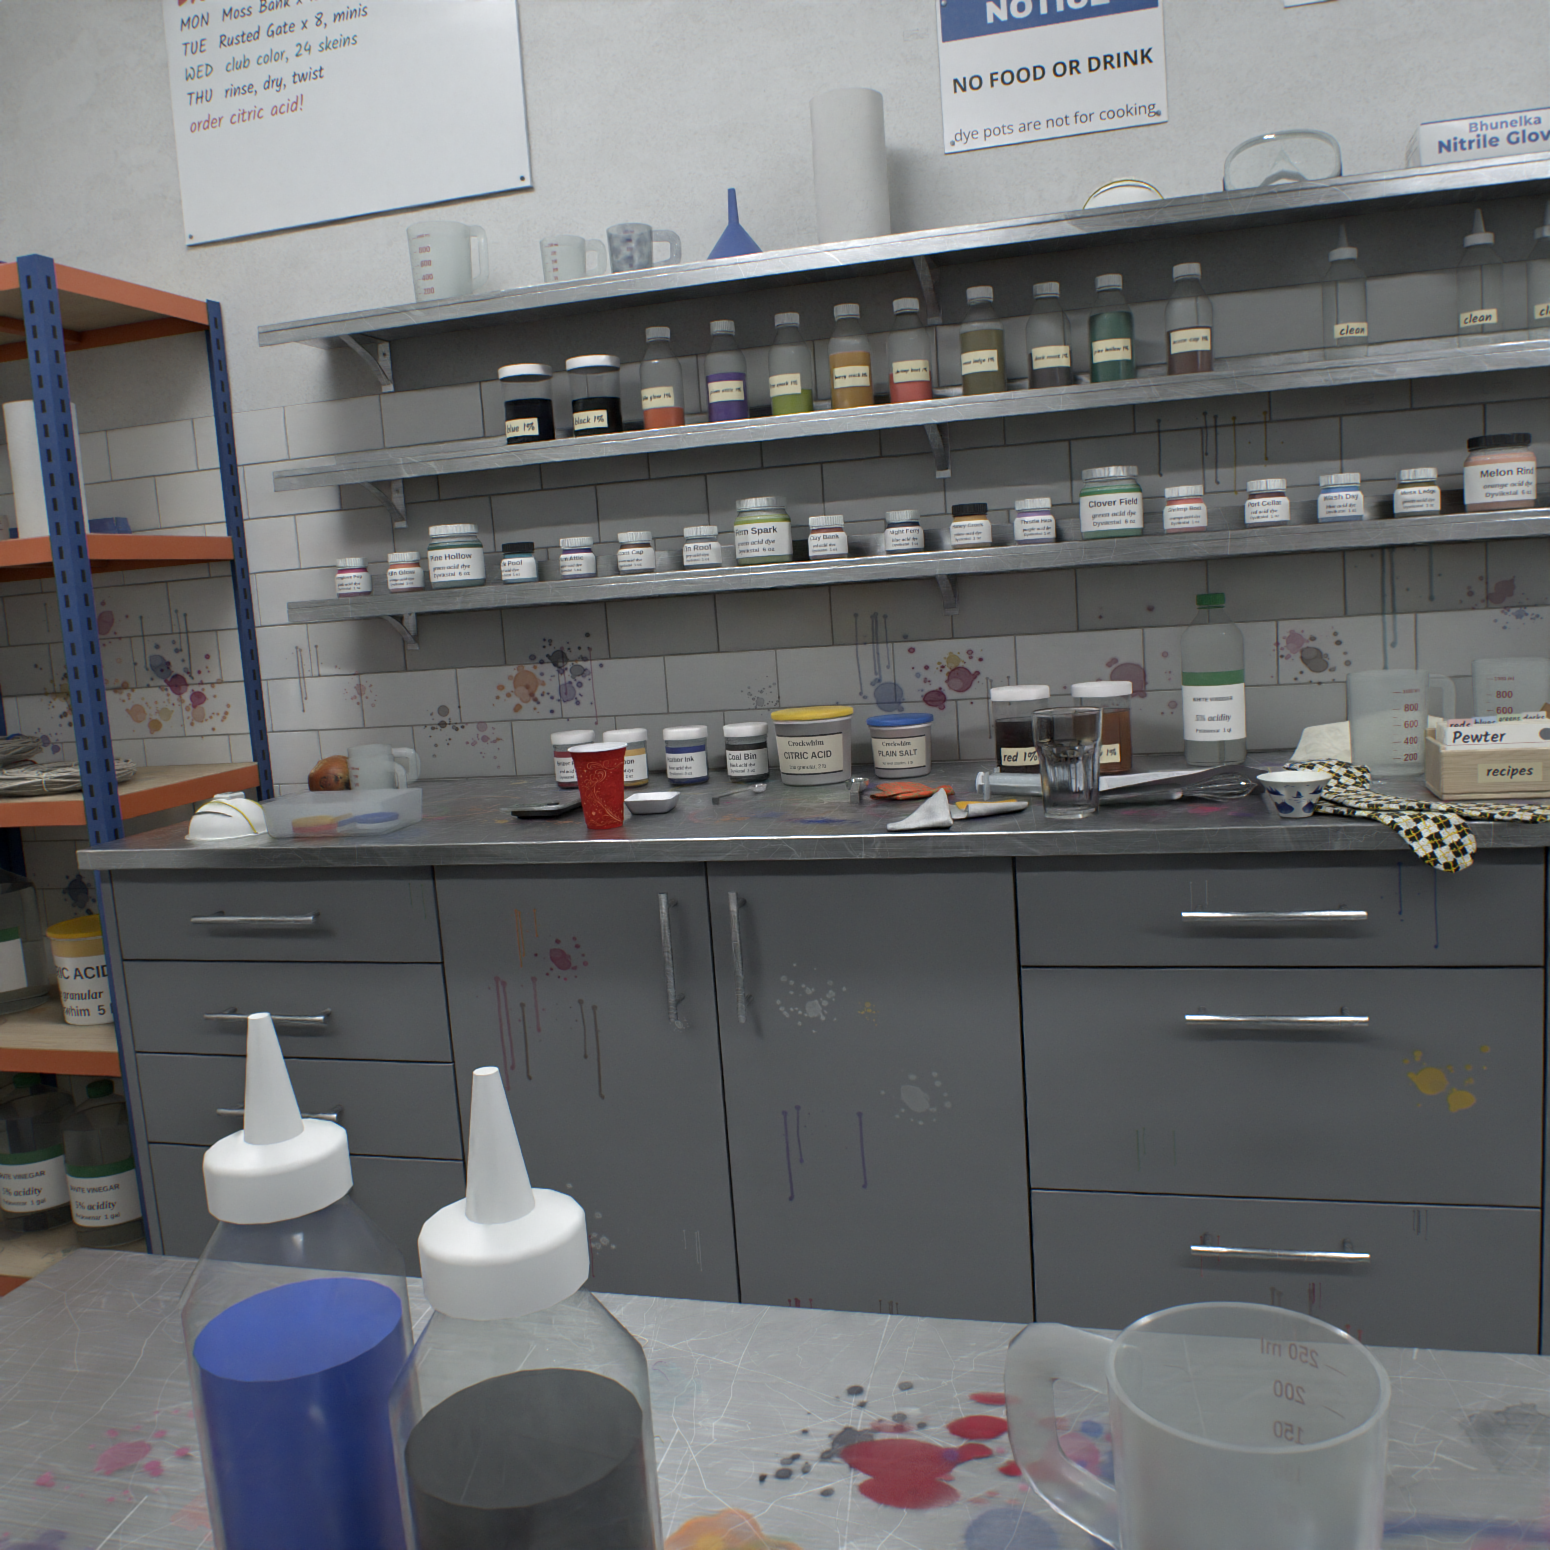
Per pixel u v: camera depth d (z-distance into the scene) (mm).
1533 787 1614
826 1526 451
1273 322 2082
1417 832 1514
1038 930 1700
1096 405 1977
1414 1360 517
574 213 2354
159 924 2051
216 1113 2072
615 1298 611
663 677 2423
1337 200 1855
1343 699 2131
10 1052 2361
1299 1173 1656
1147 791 1758
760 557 2191
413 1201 1999
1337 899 1601
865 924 1758
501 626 2493
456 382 2454
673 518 2377
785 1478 477
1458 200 1969
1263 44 2035
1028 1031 1721
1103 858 1667
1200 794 1746
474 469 2246
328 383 2522
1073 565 2211
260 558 2604
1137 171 2107
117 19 2534
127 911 2064
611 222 2339
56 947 2458
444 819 2071
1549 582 2031
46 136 2609
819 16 2200
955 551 2060
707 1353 561
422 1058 1961
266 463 2575
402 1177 1999
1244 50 2043
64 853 2826
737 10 2233
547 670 2480
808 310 2271
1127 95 2092
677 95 2278
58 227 2630
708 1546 445
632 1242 1912
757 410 2308
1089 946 1686
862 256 2035
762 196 2265
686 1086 1857
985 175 2168
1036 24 2112
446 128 2382
